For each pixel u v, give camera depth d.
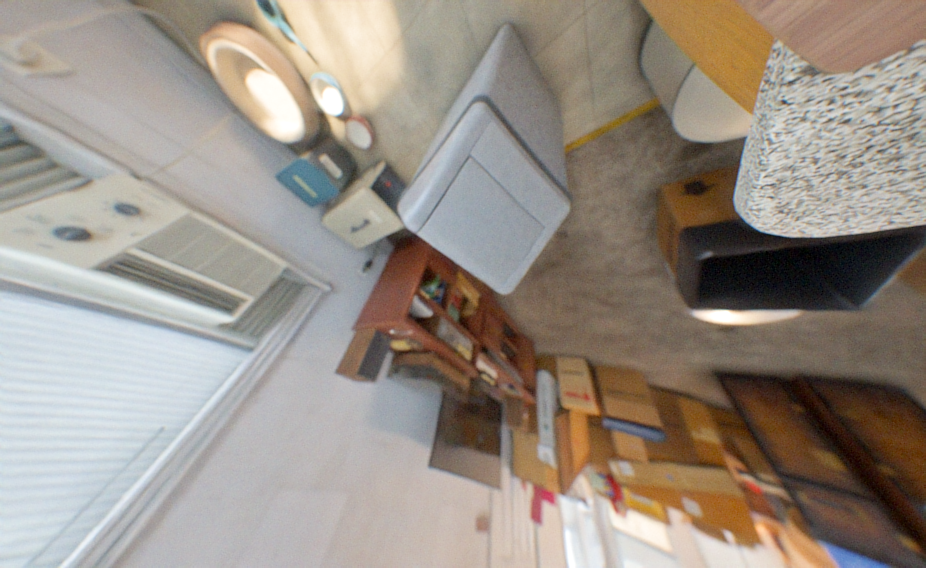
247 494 1.066
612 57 0.893
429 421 1.869
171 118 1.127
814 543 3.193
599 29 0.856
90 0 1.087
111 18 1.106
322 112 1.235
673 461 2.663
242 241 1.067
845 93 0.225
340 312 1.457
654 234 1.360
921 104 0.228
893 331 1.593
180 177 1.091
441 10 0.891
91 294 0.932
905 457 1.752
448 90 1.037
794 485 1.859
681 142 1.043
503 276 0.591
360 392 1.467
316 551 1.219
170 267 0.916
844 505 1.771
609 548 4.378
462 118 0.528
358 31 0.984
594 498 4.703
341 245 1.555
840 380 1.956
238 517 1.046
